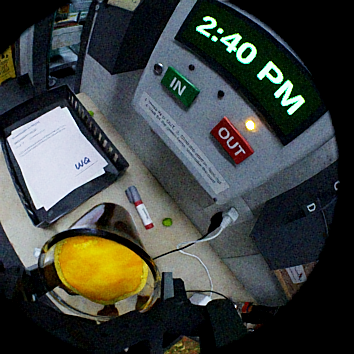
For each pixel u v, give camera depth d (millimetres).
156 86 195
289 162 122
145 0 138
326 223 115
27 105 393
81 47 413
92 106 524
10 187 335
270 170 142
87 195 403
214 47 116
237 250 385
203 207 408
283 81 88
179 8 107
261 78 103
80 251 102
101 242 105
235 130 150
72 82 1539
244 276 408
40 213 342
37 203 347
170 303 60
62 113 469
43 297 727
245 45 94
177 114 196
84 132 471
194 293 374
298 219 143
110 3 168
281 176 223
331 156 131
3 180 332
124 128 482
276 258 191
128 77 363
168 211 462
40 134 417
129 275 109
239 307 356
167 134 225
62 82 1498
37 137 410
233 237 376
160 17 186
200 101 165
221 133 163
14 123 397
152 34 220
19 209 326
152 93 205
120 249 107
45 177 379
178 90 172
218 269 434
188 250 433
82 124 479
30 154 384
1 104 1138
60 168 403
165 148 404
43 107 453
